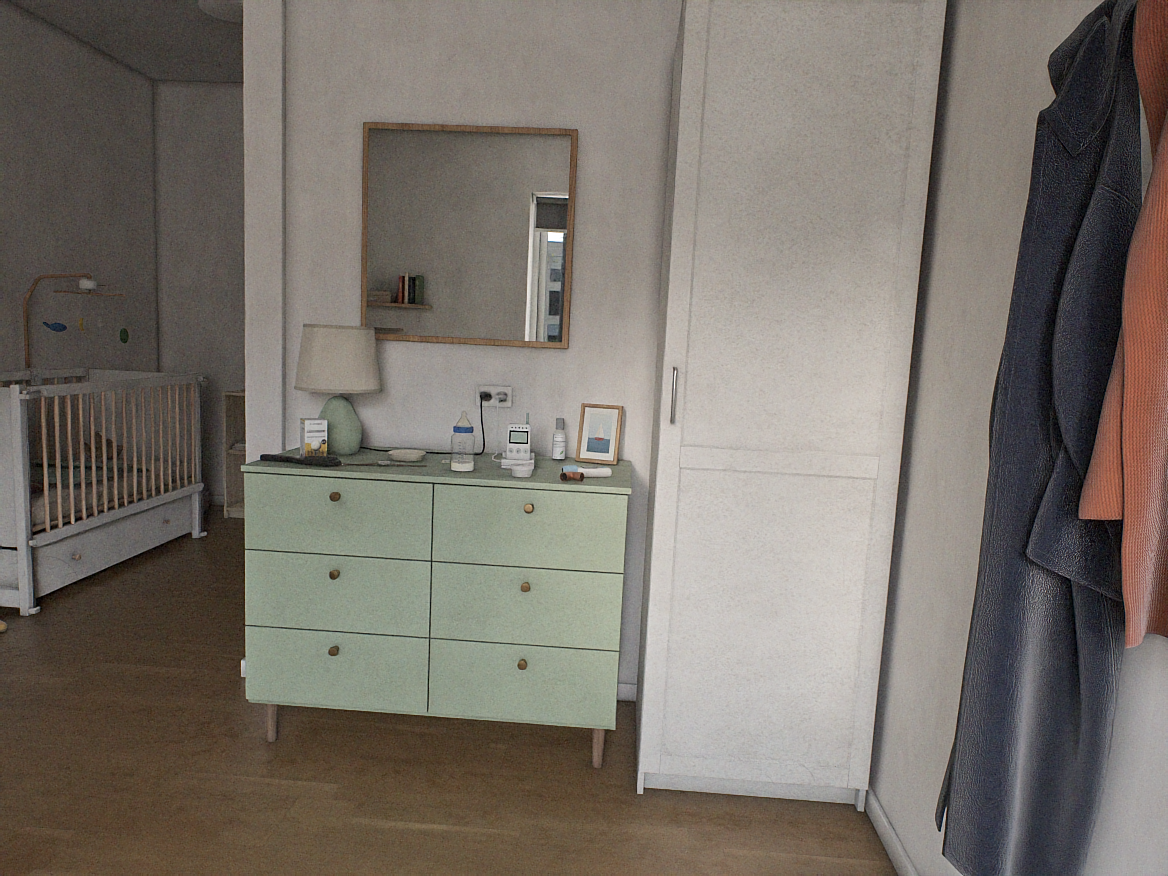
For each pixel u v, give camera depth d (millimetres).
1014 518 1085
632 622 2584
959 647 1578
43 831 1810
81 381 4229
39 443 3916
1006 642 1086
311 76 2433
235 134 4813
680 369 1913
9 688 2487
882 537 1933
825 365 1896
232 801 1958
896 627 1937
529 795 2044
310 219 2487
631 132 2395
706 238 1877
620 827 1929
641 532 2546
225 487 4742
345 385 2258
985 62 1608
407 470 2136
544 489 2065
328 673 2152
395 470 2127
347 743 2256
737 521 1956
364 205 2450
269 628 2146
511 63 2392
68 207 4146
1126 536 904
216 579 3631
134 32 4006
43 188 3965
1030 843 1151
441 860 1777
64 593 3354
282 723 2352
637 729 2299
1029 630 1090
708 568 1975
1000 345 1475
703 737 2031
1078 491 1020
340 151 2455
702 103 1835
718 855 1841
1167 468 906
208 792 1990
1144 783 1013
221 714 2388
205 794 1981
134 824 1851
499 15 2377
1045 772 1138
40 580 3179
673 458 1941
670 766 2040
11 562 3115
